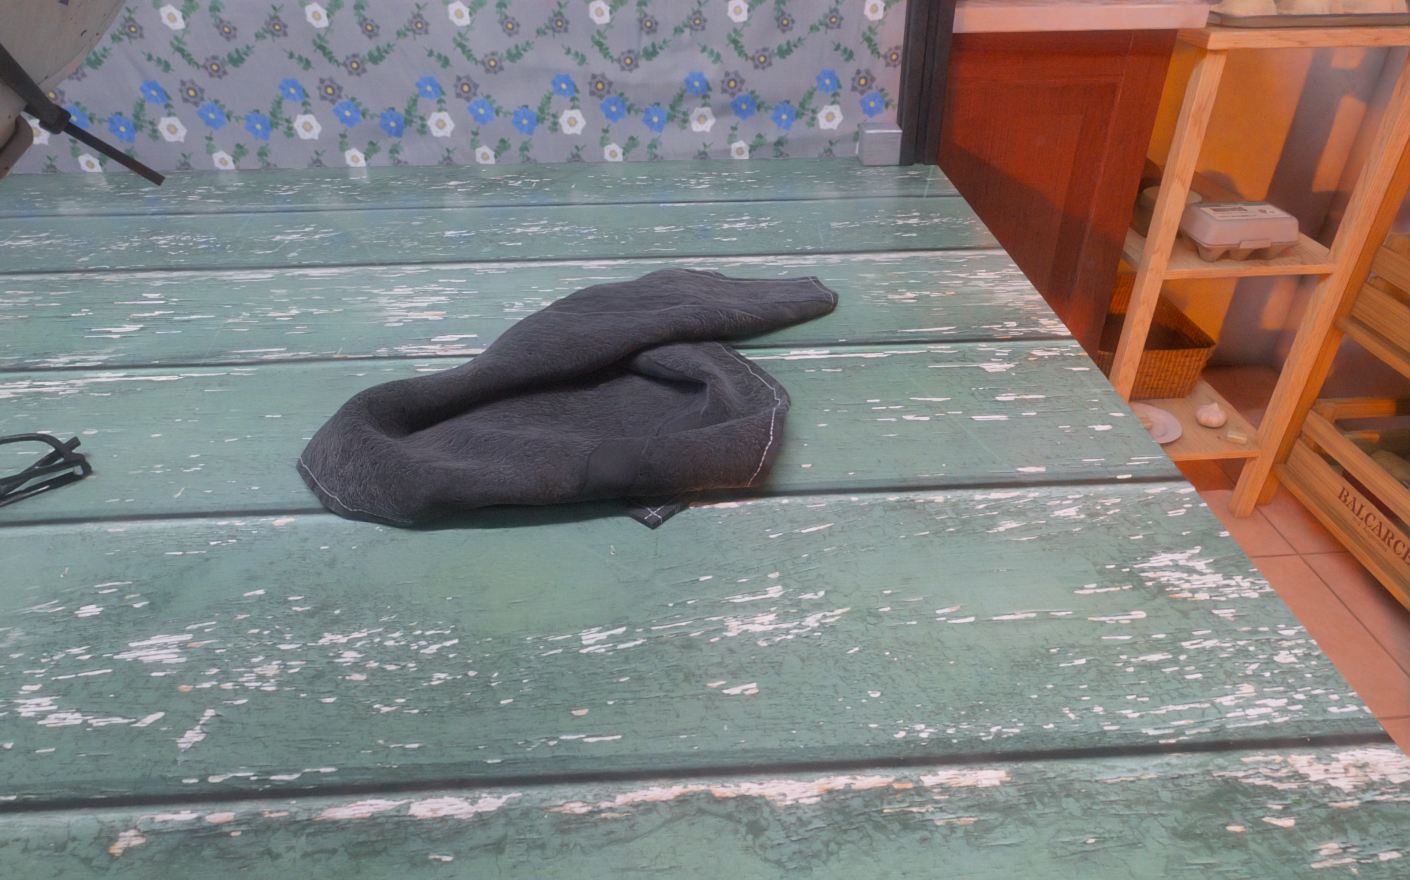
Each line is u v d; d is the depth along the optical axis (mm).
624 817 282
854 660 338
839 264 673
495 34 835
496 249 702
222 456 457
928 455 455
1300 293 2015
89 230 743
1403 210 1712
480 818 282
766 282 628
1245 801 286
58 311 607
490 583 375
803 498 424
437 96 864
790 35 850
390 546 396
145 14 808
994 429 475
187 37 821
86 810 285
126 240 723
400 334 575
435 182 852
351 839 276
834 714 316
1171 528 404
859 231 733
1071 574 378
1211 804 285
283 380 524
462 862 270
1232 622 354
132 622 356
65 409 497
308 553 392
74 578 379
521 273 660
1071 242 1291
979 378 523
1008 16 1061
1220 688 326
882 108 895
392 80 853
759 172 875
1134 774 295
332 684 329
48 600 367
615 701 322
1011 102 1165
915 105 857
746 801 287
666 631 351
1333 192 1892
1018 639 347
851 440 467
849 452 457
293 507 420
